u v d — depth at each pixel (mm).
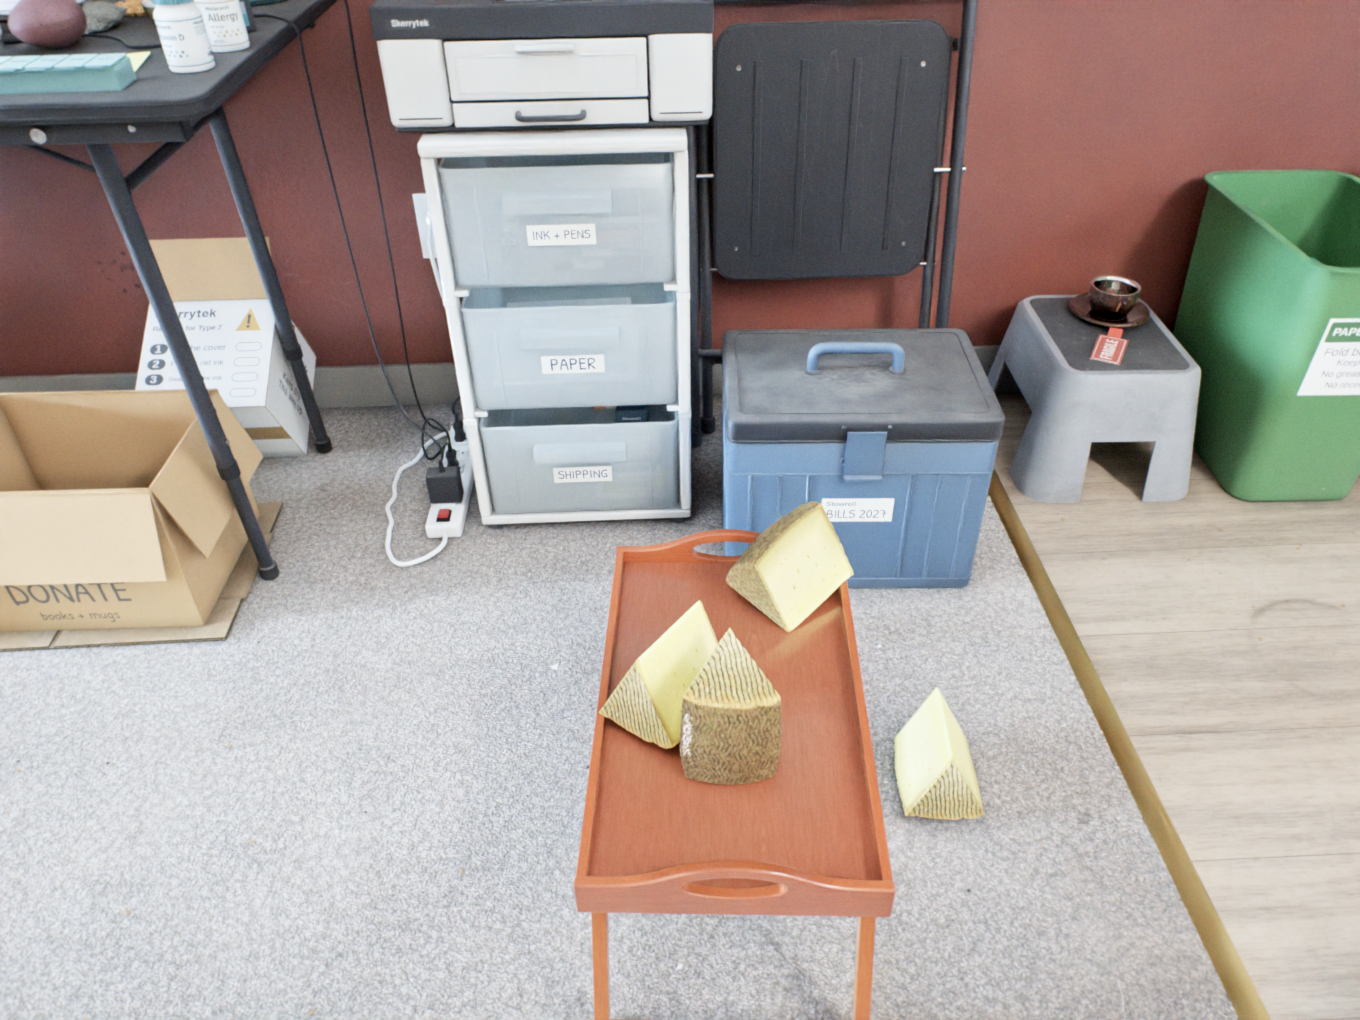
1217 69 1647
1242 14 1598
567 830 1179
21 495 1301
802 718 1058
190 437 1416
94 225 1715
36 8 1122
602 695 1064
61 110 999
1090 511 1655
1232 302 1640
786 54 1514
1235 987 1020
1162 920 1082
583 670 1382
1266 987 1023
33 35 1133
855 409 1348
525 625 1454
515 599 1498
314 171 1677
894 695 1341
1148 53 1627
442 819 1193
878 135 1586
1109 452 1790
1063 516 1645
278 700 1344
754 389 1392
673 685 1012
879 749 1269
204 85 1037
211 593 1472
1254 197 1735
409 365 1828
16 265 1750
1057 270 1848
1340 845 1153
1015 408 1911
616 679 1105
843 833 947
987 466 1372
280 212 1716
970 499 1405
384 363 1898
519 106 1245
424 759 1264
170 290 1677
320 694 1352
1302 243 1781
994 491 1694
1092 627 1439
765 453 1361
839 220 1659
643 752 1025
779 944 1065
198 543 1370
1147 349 1634
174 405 1522
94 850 1164
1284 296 1494
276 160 1664
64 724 1315
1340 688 1343
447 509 1618
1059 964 1045
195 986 1035
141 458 1577
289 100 1608
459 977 1040
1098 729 1291
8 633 1440
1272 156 1738
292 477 1754
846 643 1137
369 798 1218
